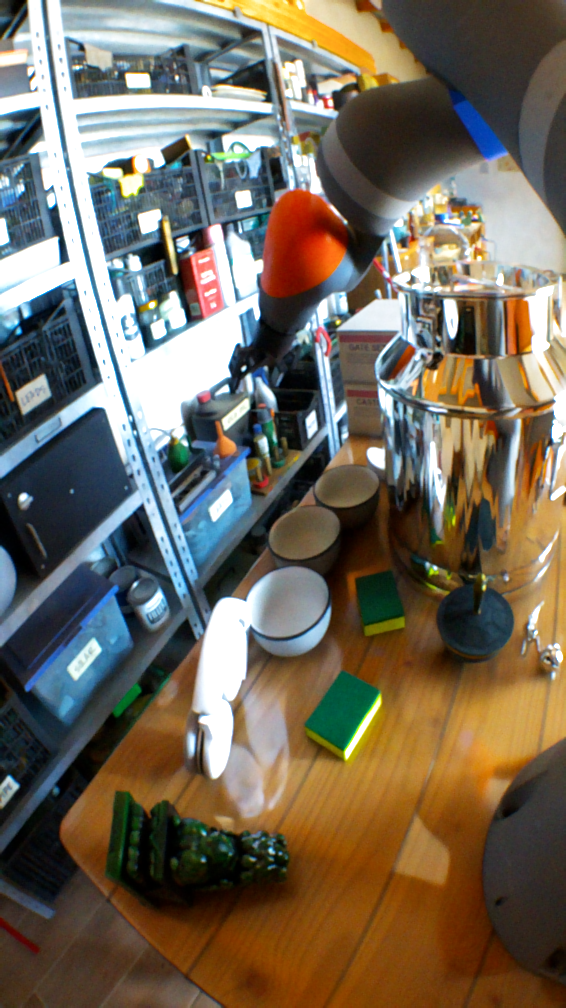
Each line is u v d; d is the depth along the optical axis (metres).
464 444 0.440
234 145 1.665
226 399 1.716
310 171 1.454
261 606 0.592
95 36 0.833
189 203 1.190
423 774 0.391
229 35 1.163
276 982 0.250
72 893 0.869
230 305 1.302
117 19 0.814
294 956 0.269
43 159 0.944
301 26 1.342
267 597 0.601
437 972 0.229
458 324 0.419
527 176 0.212
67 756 0.904
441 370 0.444
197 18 0.990
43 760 0.885
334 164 0.407
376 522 0.731
